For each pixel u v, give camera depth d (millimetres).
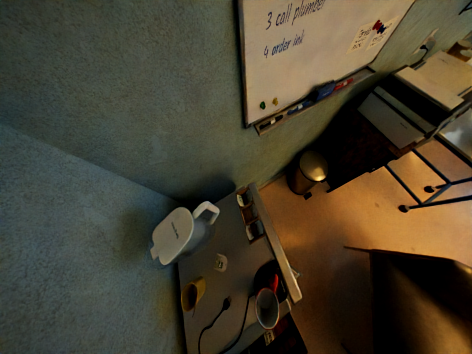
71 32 187
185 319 426
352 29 427
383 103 730
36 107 222
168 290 446
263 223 537
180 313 464
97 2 180
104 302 269
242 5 245
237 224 537
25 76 195
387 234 1202
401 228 1215
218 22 259
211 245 511
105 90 249
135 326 310
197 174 625
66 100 233
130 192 428
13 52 176
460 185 1339
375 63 697
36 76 199
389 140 760
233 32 283
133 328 304
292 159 1276
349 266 1122
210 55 293
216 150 561
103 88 246
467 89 578
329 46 432
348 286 1068
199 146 491
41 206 229
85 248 268
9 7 155
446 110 547
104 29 199
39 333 186
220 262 477
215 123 447
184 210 331
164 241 304
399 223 1233
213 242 515
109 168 373
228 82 361
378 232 1214
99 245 294
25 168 225
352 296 1041
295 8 297
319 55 439
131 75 252
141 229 421
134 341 298
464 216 1222
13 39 170
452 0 621
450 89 611
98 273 275
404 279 721
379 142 780
